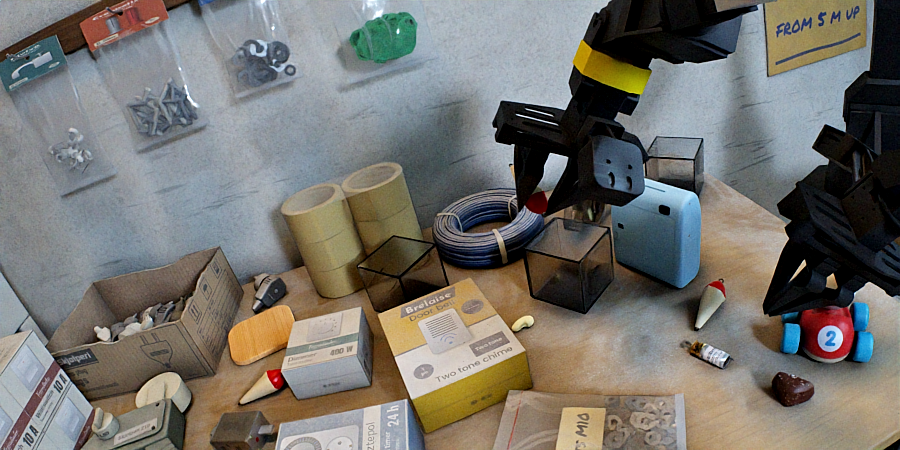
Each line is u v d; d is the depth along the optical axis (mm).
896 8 446
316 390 571
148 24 605
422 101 788
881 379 385
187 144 749
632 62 433
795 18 820
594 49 431
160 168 757
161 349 625
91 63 663
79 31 624
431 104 792
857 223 332
